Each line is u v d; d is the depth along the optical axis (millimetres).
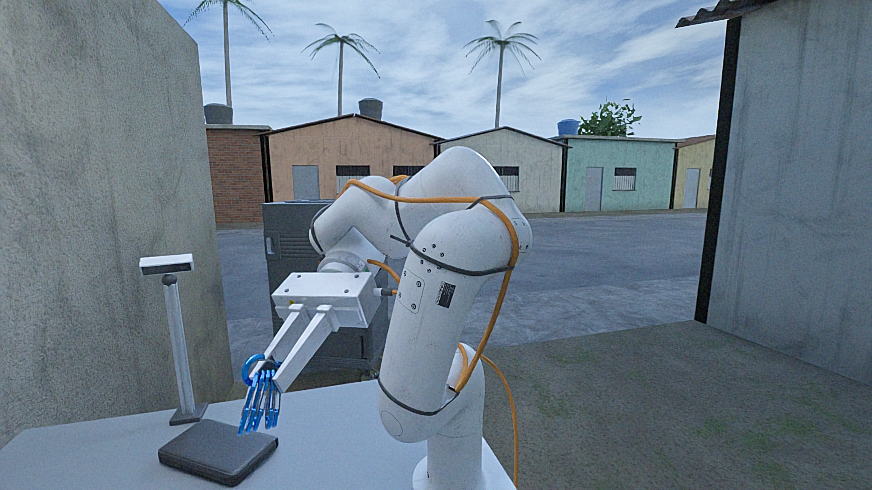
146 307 1386
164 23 1657
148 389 1360
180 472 640
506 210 408
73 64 1032
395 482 621
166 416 799
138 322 1322
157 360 1445
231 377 2421
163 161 1597
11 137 812
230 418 794
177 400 1598
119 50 1277
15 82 827
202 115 2132
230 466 621
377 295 488
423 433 393
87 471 637
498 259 359
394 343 374
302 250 2259
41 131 904
